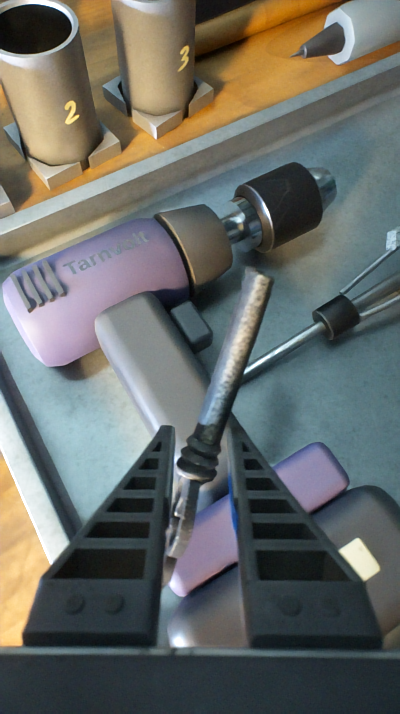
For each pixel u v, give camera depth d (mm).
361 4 385
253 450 151
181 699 82
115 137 359
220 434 158
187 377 233
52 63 283
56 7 297
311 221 298
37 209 307
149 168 323
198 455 158
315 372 293
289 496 132
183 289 272
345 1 453
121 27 322
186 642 172
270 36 430
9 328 300
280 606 101
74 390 284
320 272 323
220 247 274
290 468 204
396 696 83
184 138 376
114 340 243
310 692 83
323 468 204
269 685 84
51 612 101
